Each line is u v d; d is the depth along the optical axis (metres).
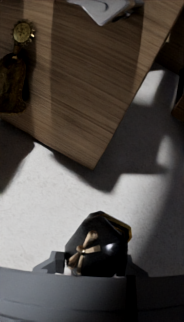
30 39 0.257
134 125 0.559
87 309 0.122
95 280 0.153
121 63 0.247
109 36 0.229
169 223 0.402
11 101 0.297
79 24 0.231
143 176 0.456
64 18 0.231
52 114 0.349
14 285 0.138
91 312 0.122
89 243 0.188
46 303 0.125
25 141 0.414
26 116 0.376
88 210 0.366
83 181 0.400
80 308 0.123
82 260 0.187
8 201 0.329
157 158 0.508
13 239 0.296
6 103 0.294
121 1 0.139
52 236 0.319
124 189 0.419
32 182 0.365
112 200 0.394
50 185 0.373
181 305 0.122
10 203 0.329
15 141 0.406
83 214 0.359
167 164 0.507
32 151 0.405
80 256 0.190
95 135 0.343
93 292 0.139
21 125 0.398
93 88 0.287
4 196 0.332
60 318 0.114
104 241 0.185
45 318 0.113
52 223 0.332
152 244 0.362
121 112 0.295
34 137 0.406
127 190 0.420
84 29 0.234
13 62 0.268
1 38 0.281
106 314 0.120
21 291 0.133
